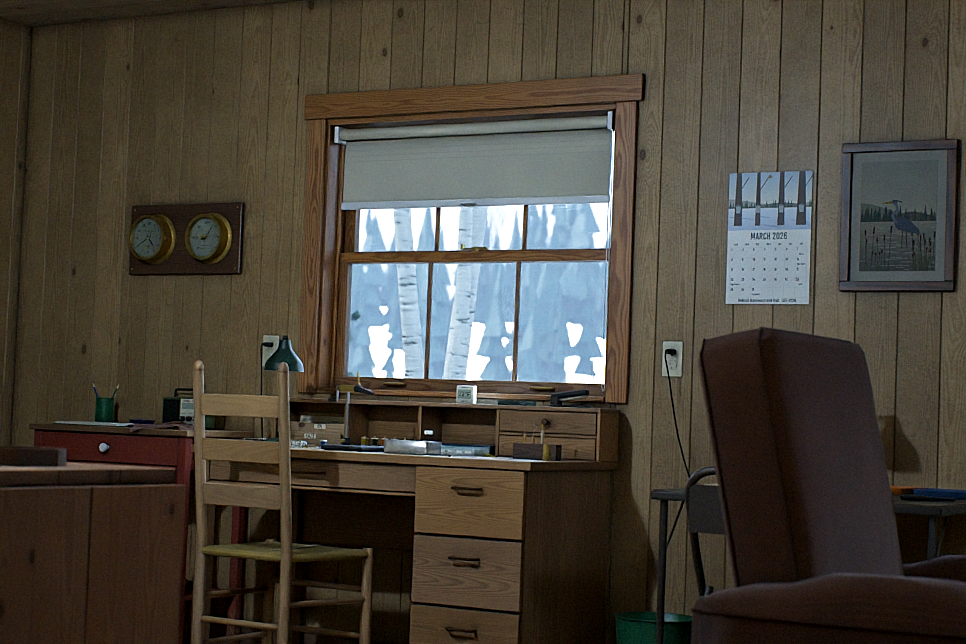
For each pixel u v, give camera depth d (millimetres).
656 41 6139
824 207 5808
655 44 6140
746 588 3606
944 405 5576
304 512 6652
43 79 7515
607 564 6104
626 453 6096
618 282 6132
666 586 5993
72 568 3742
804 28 5880
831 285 5780
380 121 6673
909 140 5684
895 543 4123
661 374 6051
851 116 5783
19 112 7505
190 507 6992
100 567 3813
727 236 5966
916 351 5630
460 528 5676
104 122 7334
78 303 7341
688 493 4684
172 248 7086
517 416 6115
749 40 5972
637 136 6152
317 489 5975
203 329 7017
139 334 7173
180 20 7172
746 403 3757
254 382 6880
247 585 6835
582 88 6244
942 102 5640
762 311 5889
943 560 4189
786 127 5889
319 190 6766
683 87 6078
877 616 3434
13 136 7477
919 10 5695
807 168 5845
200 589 5852
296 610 6634
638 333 6103
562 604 5789
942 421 5576
